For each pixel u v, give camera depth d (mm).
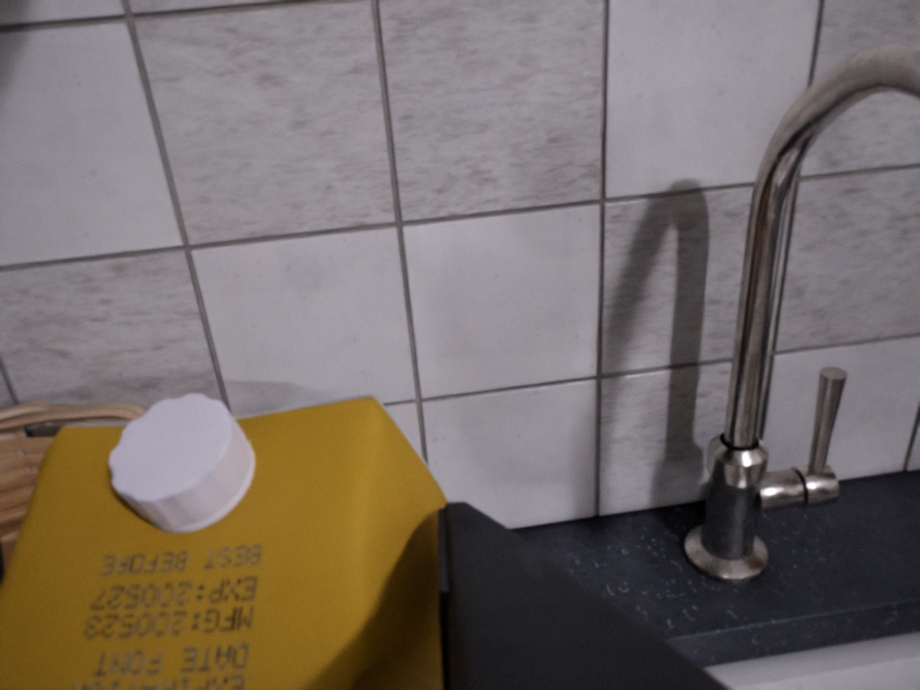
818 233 535
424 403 556
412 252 501
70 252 472
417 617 127
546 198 496
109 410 422
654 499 626
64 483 138
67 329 495
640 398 578
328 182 473
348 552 119
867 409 613
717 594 549
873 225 537
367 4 430
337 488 126
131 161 452
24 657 120
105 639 120
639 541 601
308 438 134
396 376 542
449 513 129
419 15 436
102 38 421
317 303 509
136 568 125
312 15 429
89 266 478
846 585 548
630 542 601
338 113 455
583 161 488
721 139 494
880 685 543
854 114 498
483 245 505
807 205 524
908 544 579
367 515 124
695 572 569
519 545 110
